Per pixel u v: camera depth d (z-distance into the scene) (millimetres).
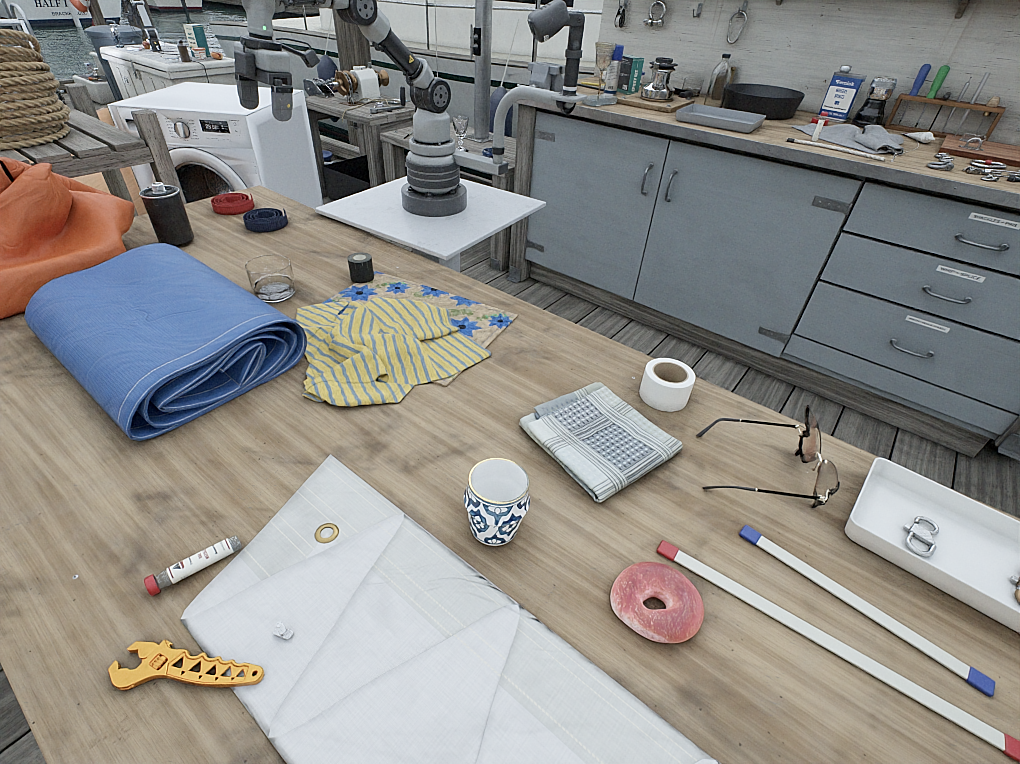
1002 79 1780
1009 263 1516
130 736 456
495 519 575
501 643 526
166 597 555
